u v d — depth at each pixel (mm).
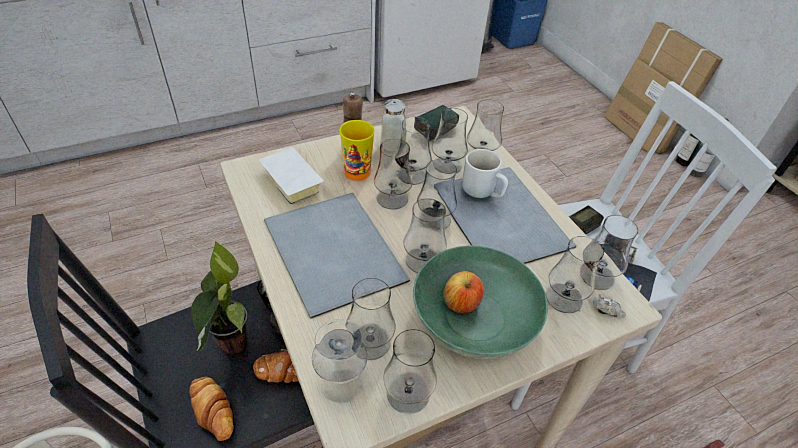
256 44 2391
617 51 2903
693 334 1953
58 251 1041
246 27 2330
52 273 977
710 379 1828
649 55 2637
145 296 1949
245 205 1244
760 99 2277
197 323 1119
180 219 2221
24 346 1788
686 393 1788
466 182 1259
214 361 1281
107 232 2153
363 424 900
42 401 1662
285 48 2462
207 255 2096
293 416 1198
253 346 1314
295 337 1009
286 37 2429
